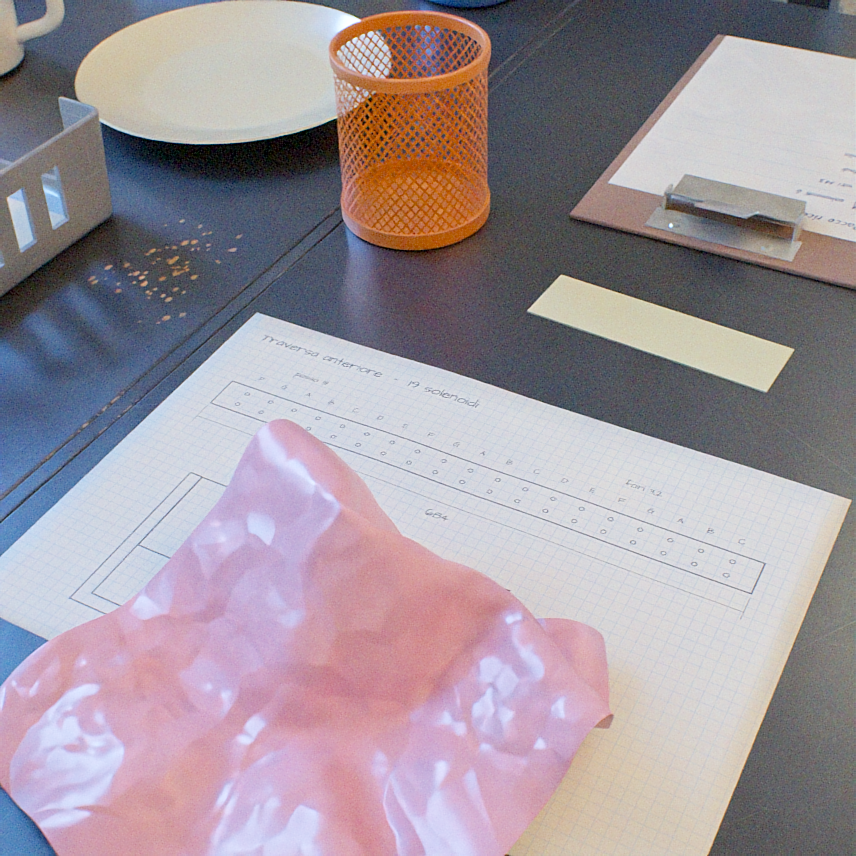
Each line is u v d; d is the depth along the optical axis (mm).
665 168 721
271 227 693
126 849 405
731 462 542
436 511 525
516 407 573
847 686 454
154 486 542
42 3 931
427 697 435
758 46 834
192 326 627
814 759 431
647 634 474
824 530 511
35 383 597
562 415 568
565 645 452
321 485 435
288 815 403
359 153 705
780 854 405
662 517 519
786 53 825
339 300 640
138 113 776
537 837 412
